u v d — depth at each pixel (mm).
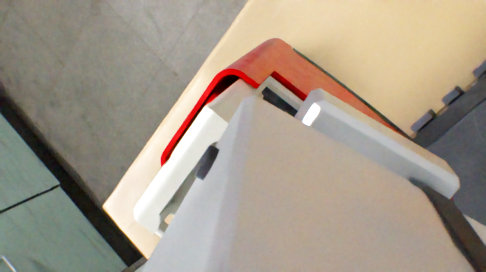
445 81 440
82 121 1755
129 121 1647
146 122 1612
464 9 417
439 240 77
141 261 1747
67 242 1607
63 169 1869
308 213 60
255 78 148
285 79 165
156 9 1469
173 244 76
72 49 1679
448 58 433
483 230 95
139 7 1497
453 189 103
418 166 102
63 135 1824
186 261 55
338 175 78
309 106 102
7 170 1655
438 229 81
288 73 171
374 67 466
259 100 91
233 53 534
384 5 446
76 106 1748
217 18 1379
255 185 59
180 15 1435
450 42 429
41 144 1887
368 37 461
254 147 69
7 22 1797
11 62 1848
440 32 430
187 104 583
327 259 52
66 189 1818
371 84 472
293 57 191
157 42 1501
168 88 1530
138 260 1742
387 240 65
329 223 60
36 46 1760
